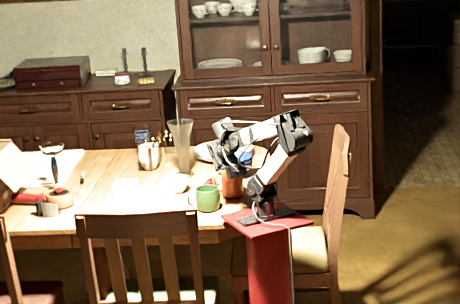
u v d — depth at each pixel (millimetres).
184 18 4982
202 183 3555
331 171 3757
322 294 4268
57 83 5089
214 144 3220
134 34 5392
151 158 3758
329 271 3499
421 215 5135
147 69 5448
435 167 5918
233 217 3132
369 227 5015
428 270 4445
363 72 4980
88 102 5031
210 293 3309
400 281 4348
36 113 5086
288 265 3120
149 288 3037
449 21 8002
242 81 5026
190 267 4662
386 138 6615
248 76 5055
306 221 3051
